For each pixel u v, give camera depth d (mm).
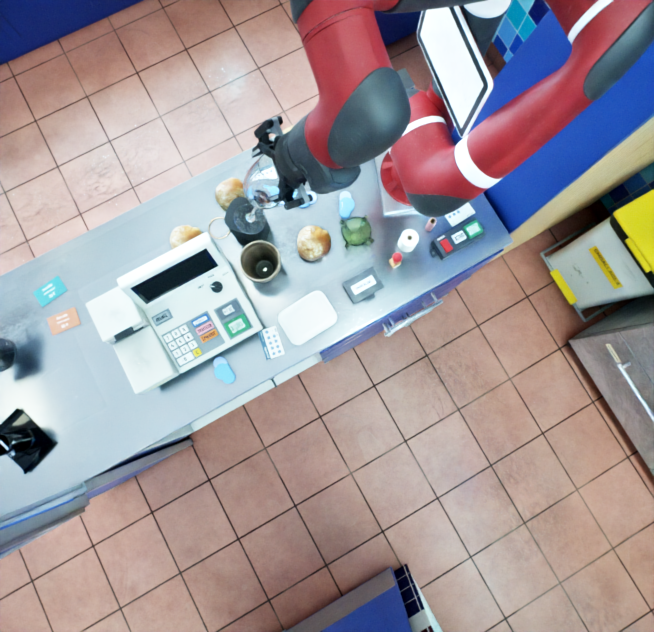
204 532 1936
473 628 1886
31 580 1894
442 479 1987
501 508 1970
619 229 1580
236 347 1198
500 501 1975
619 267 1684
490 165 759
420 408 2039
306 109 2284
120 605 1882
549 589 1916
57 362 1185
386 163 1255
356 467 1992
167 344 1103
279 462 1991
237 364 1191
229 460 1989
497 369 2073
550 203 1146
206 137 2250
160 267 1025
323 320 1209
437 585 1913
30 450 1141
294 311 1210
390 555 1931
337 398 2042
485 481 1988
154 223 1253
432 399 2047
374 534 1945
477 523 1958
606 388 1862
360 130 461
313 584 1907
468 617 1893
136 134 2248
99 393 1173
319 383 2052
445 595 1906
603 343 1724
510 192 1196
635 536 1957
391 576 1750
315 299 1217
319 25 436
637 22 540
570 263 1965
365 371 2064
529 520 1962
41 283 1220
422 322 2106
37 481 1133
